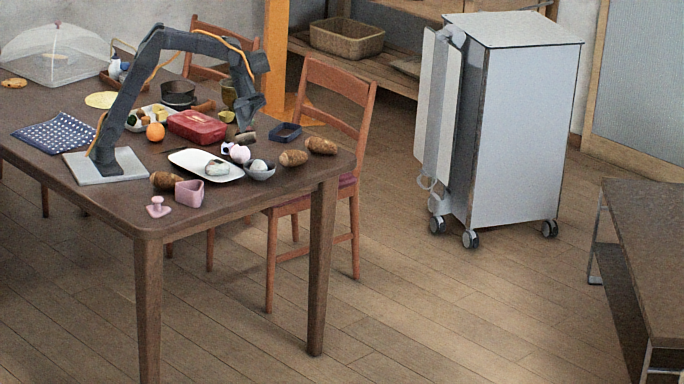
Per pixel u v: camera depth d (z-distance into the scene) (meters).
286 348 4.370
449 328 4.592
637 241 4.371
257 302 4.648
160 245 3.597
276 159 4.004
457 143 5.193
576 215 5.585
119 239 5.007
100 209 3.587
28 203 5.226
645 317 3.909
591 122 6.190
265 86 6.337
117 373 4.118
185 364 4.214
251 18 6.906
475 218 5.159
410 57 6.487
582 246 5.303
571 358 4.459
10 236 4.937
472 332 4.578
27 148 3.915
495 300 4.814
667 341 3.772
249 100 3.771
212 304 4.604
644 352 4.217
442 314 4.683
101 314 4.459
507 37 4.991
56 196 5.314
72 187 3.683
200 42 3.718
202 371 4.184
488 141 5.040
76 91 4.410
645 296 4.001
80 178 3.713
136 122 4.141
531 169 5.181
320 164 3.997
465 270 5.022
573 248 5.279
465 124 5.113
